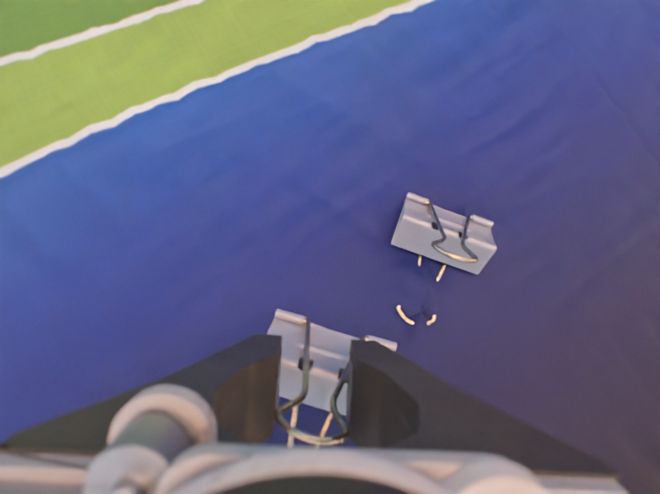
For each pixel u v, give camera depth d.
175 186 0.269
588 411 0.250
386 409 0.125
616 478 0.082
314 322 0.254
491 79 0.295
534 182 0.280
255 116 0.282
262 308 0.255
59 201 0.264
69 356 0.244
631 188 0.282
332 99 0.287
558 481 0.080
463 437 0.092
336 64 0.293
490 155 0.283
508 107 0.291
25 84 0.280
